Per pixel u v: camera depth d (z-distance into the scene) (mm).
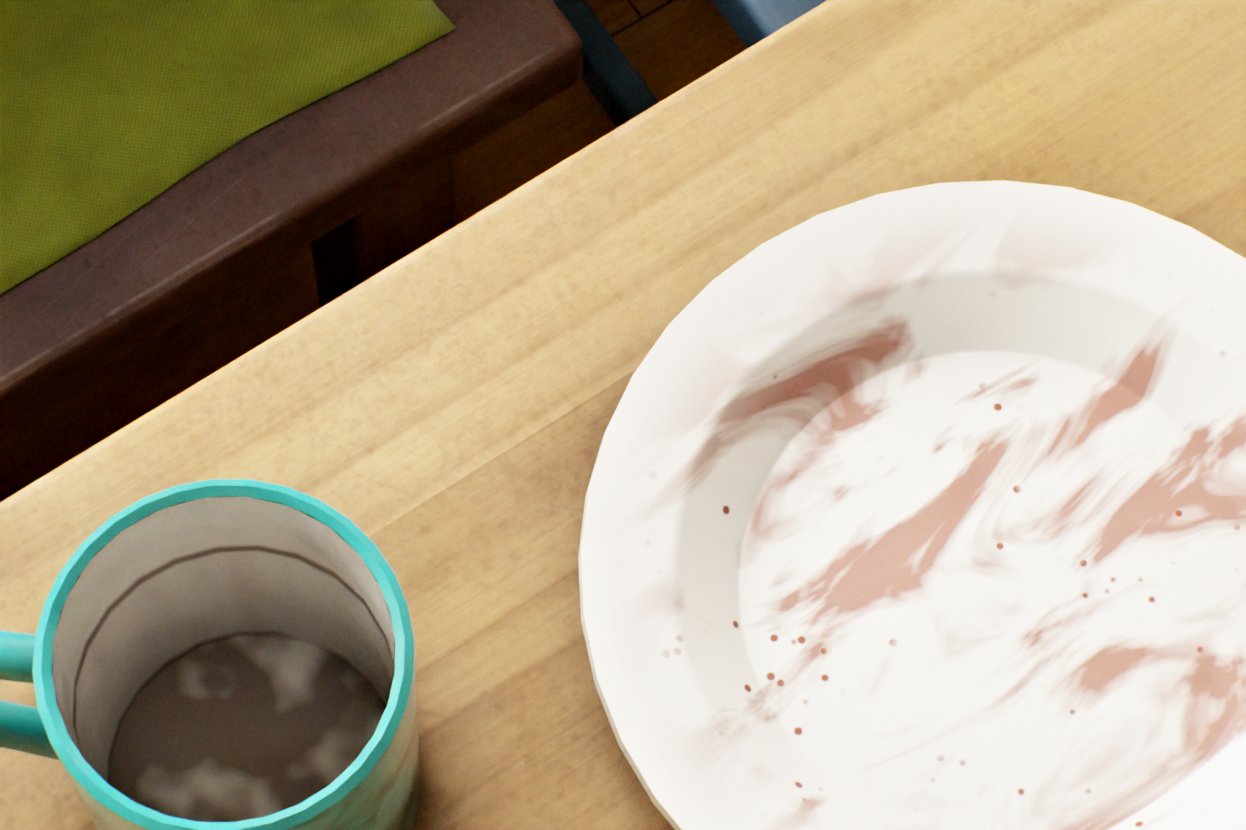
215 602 852
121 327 1237
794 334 896
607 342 913
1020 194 905
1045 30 947
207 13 1275
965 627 882
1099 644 881
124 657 846
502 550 892
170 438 902
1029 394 904
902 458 898
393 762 791
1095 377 906
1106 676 878
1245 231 926
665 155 932
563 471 900
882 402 903
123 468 899
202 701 871
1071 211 904
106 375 1711
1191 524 892
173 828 767
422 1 1278
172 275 1240
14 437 1699
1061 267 902
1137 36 946
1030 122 937
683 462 882
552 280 919
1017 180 931
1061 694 876
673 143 933
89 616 807
